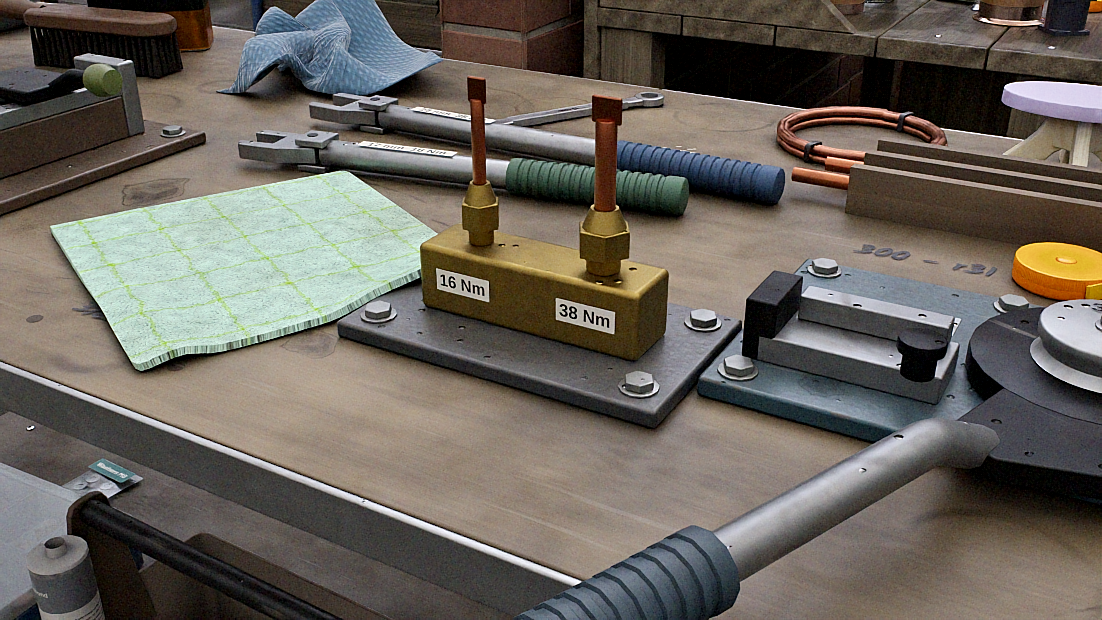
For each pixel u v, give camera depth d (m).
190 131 0.807
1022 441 0.407
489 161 0.706
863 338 0.480
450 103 0.904
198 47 1.075
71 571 0.911
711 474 0.428
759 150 0.789
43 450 1.457
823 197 0.702
